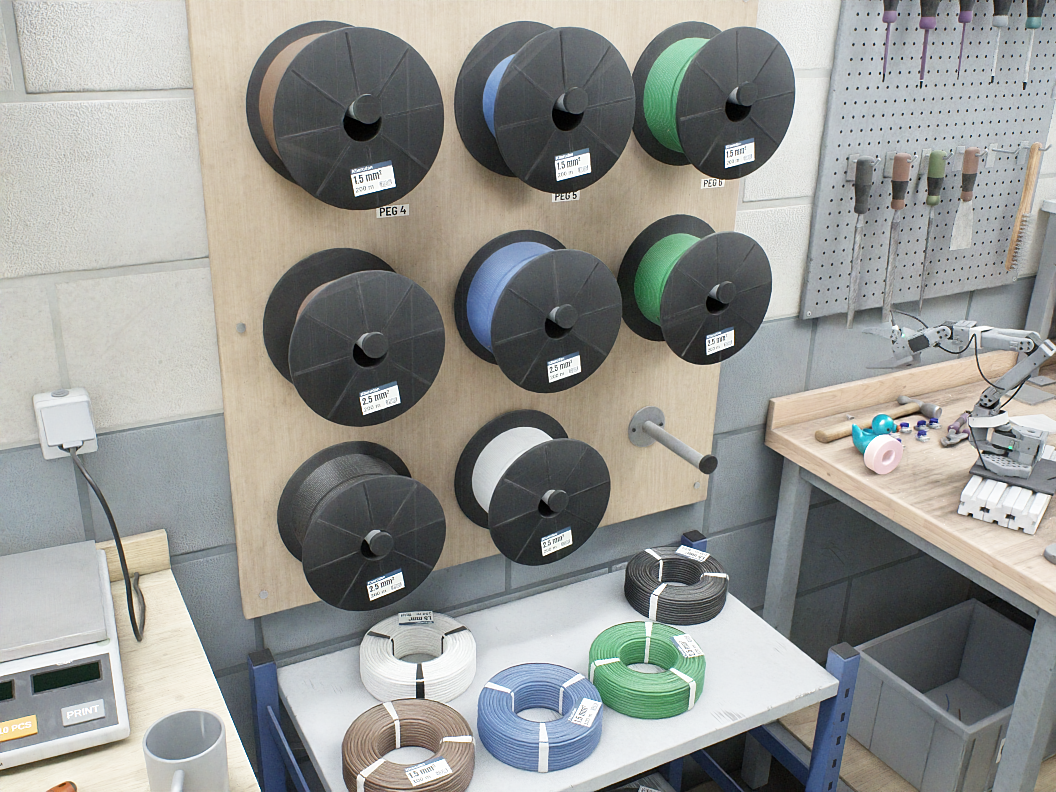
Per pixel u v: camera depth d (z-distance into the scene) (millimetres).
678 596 1827
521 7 1476
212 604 1603
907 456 1951
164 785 1045
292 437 1540
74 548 1392
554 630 1812
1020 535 1687
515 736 1486
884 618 2507
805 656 1764
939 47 1910
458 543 1761
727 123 1523
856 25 1796
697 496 2004
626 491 1908
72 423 1319
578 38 1362
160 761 1032
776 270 1930
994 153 2082
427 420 1644
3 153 1247
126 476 1463
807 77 1806
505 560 1860
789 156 1848
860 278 2025
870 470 1891
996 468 1784
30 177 1270
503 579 1871
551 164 1409
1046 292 2265
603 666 1639
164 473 1489
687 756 2321
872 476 1869
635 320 1728
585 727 1507
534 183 1407
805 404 2067
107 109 1285
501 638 1787
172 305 1410
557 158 1409
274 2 1312
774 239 1900
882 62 1855
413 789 1388
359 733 1483
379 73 1254
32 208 1283
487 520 1731
